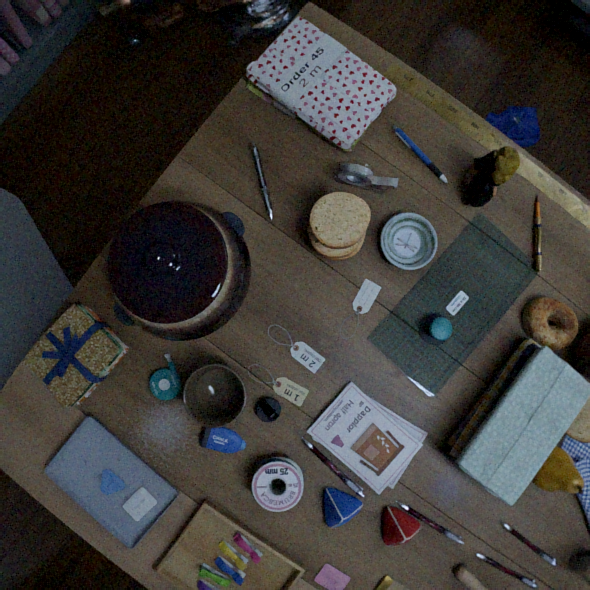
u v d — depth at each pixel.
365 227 0.677
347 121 0.724
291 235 0.769
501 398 0.664
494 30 1.735
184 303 0.544
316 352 0.753
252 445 0.741
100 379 0.720
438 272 0.764
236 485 0.735
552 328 0.733
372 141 0.783
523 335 0.756
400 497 0.733
